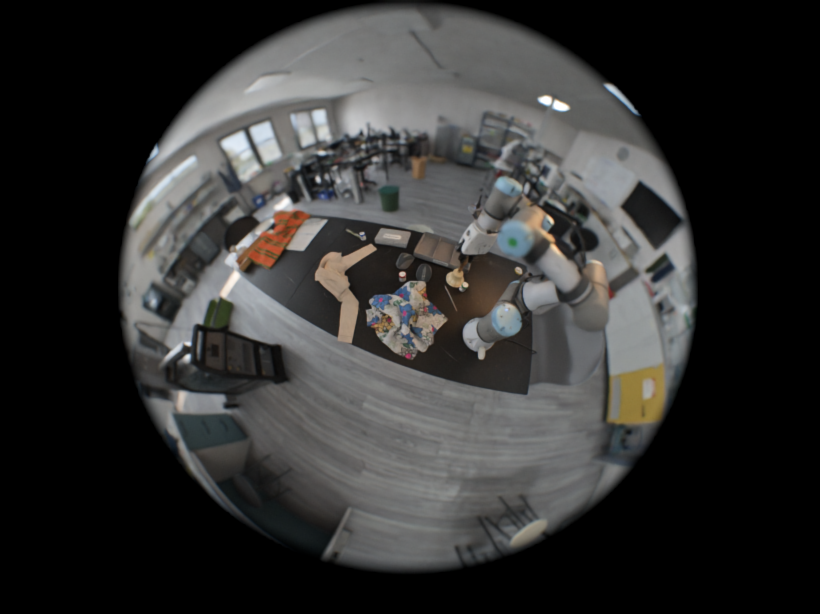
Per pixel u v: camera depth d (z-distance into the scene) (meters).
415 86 2.236
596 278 0.164
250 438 0.561
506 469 0.564
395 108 3.016
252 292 1.414
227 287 1.446
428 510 0.407
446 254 0.714
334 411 0.882
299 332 1.205
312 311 0.557
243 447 0.444
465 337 0.490
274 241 0.770
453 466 0.653
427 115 3.051
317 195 2.682
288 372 1.003
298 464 0.564
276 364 0.903
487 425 0.819
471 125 2.938
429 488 0.547
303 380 0.986
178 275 1.015
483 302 0.585
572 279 0.169
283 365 0.956
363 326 0.533
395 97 2.661
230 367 0.486
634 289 0.646
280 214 0.838
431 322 0.521
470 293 0.607
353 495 0.476
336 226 0.844
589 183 1.643
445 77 1.451
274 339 1.145
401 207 2.242
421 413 0.907
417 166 2.691
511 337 0.504
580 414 0.666
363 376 1.049
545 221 0.226
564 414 0.725
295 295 0.593
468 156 3.529
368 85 2.035
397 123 3.498
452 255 0.704
